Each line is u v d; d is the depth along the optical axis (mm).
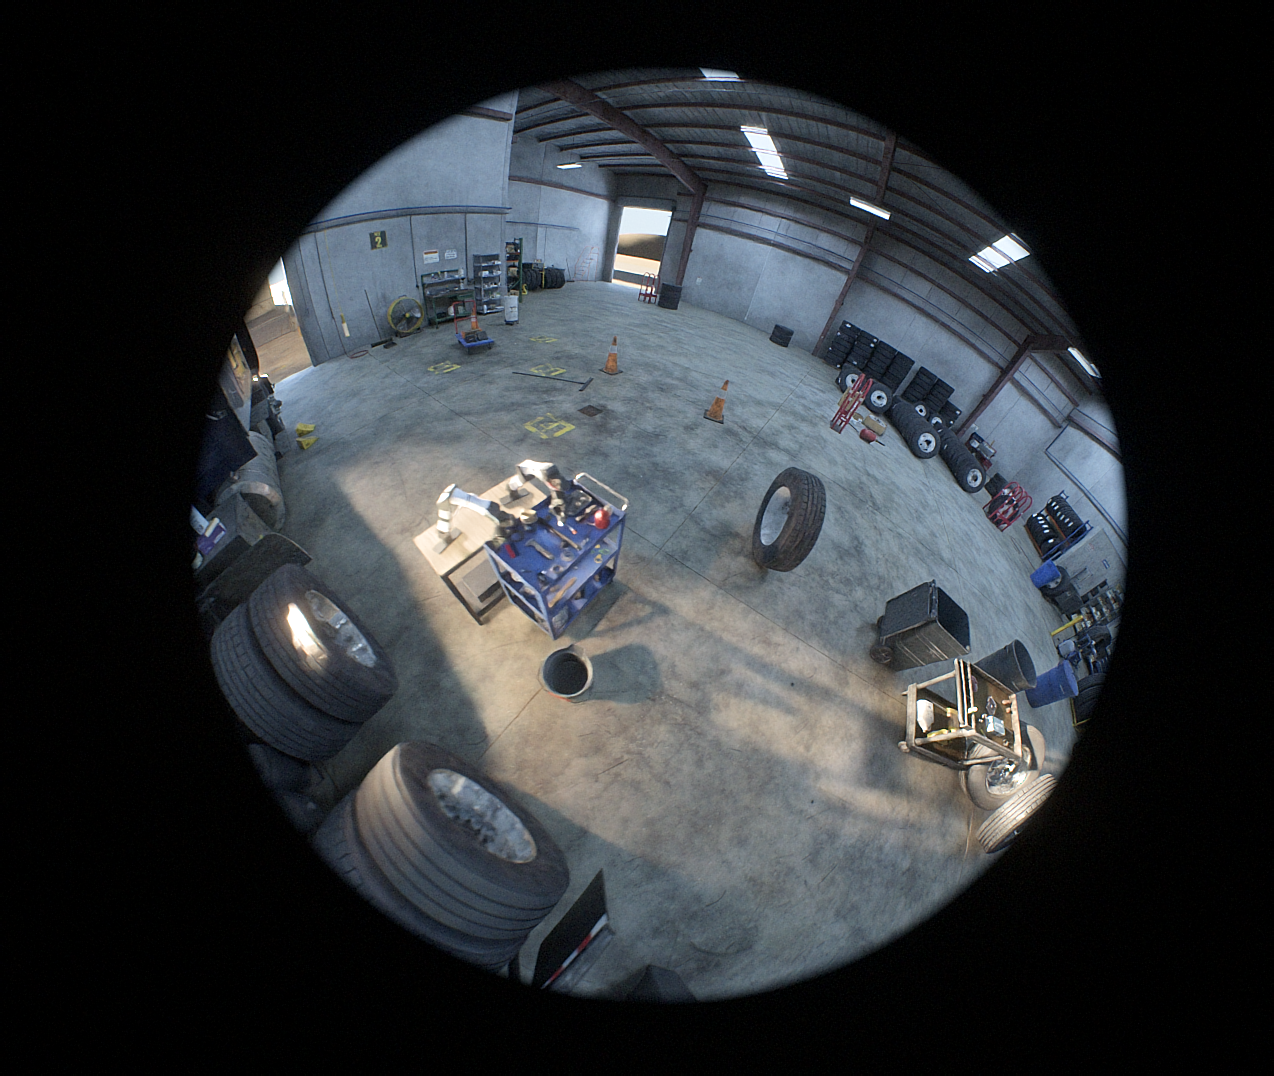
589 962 400
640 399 4639
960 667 1596
